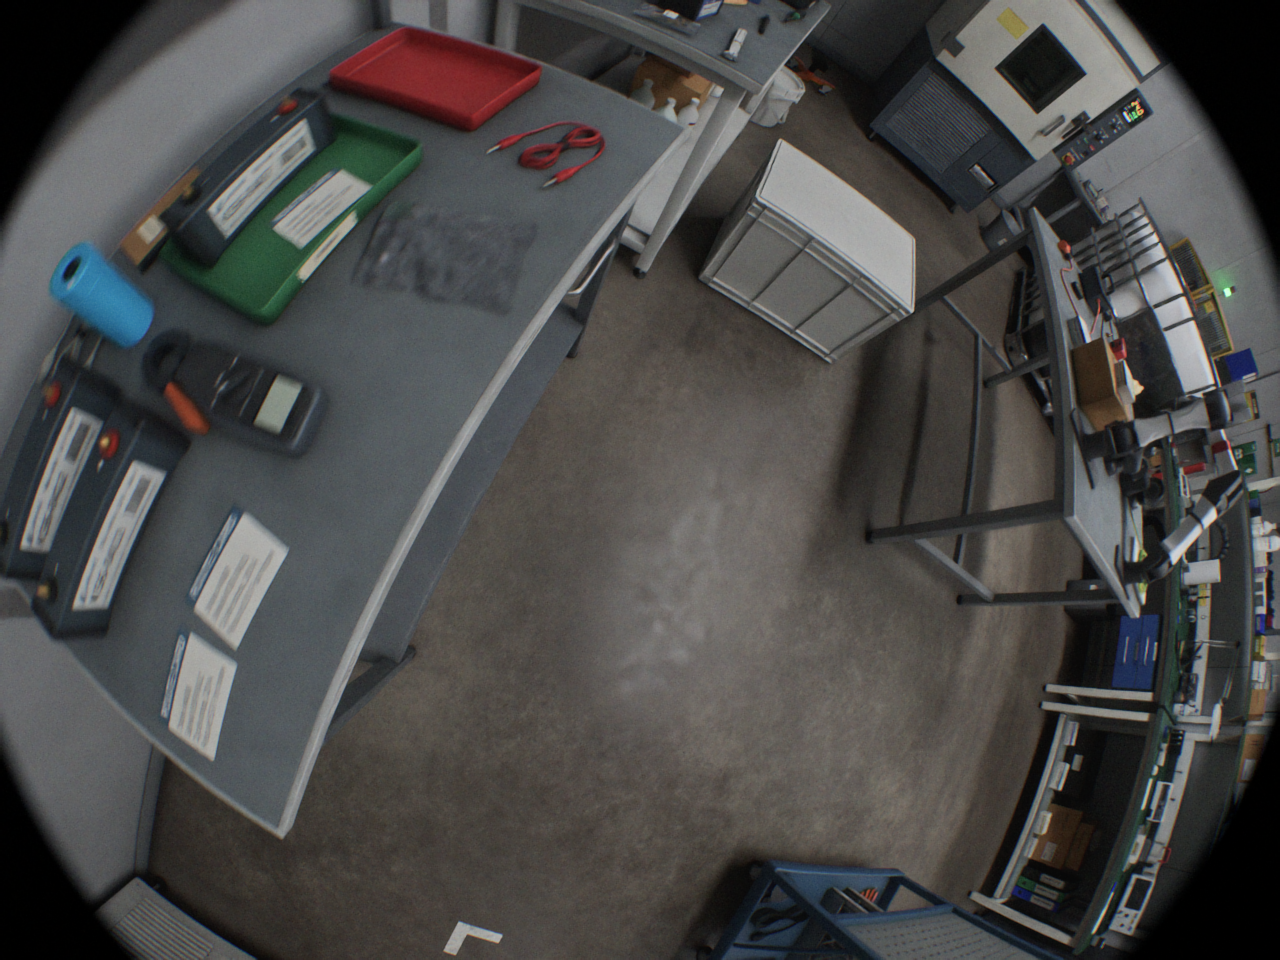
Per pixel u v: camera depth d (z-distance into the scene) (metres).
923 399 1.672
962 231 2.202
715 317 1.422
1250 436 1.954
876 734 1.321
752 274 1.317
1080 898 1.023
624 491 1.226
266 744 0.273
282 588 0.306
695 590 1.231
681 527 1.253
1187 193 1.241
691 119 1.256
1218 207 1.067
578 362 1.257
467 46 0.438
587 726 1.081
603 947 0.939
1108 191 1.807
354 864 0.816
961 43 1.179
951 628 1.507
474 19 0.630
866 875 1.032
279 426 0.299
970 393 1.811
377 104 0.407
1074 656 1.850
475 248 0.404
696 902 1.044
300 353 0.342
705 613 1.227
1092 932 0.654
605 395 1.261
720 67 0.625
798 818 1.187
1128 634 1.322
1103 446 0.681
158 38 0.157
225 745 0.259
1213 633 1.070
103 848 0.382
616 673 1.129
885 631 1.400
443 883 0.876
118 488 0.217
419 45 0.439
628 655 1.147
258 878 0.702
